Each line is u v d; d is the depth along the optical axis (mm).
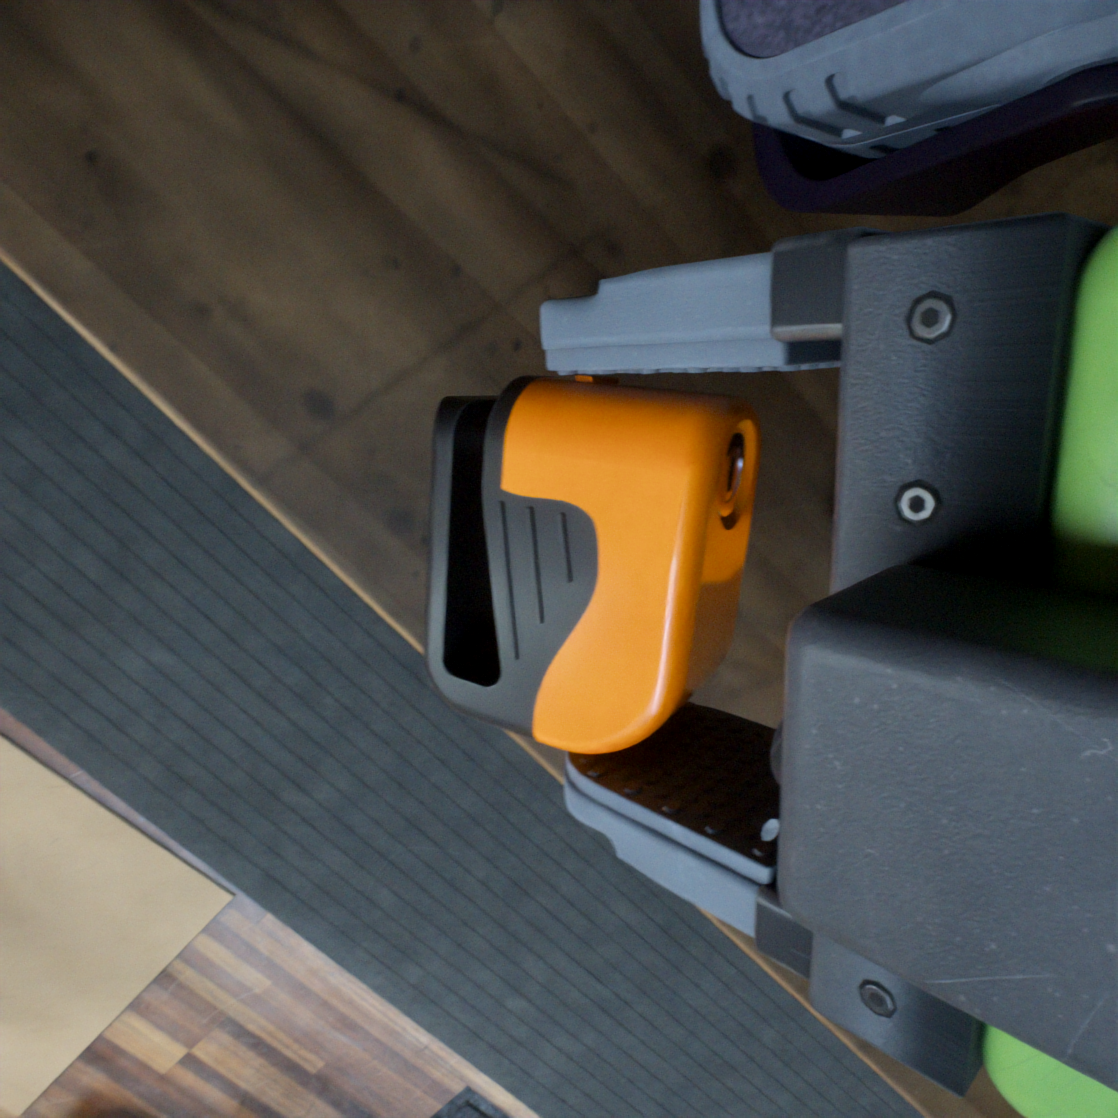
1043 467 69
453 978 1276
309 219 194
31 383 998
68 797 1121
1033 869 55
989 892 58
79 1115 1240
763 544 230
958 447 73
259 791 1159
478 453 146
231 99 186
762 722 242
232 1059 1256
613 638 130
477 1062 1321
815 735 66
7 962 1163
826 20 135
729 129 203
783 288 88
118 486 1040
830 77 138
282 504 208
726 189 207
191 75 184
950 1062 88
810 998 101
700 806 126
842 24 132
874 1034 95
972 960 60
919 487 76
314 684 1136
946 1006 87
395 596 218
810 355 96
